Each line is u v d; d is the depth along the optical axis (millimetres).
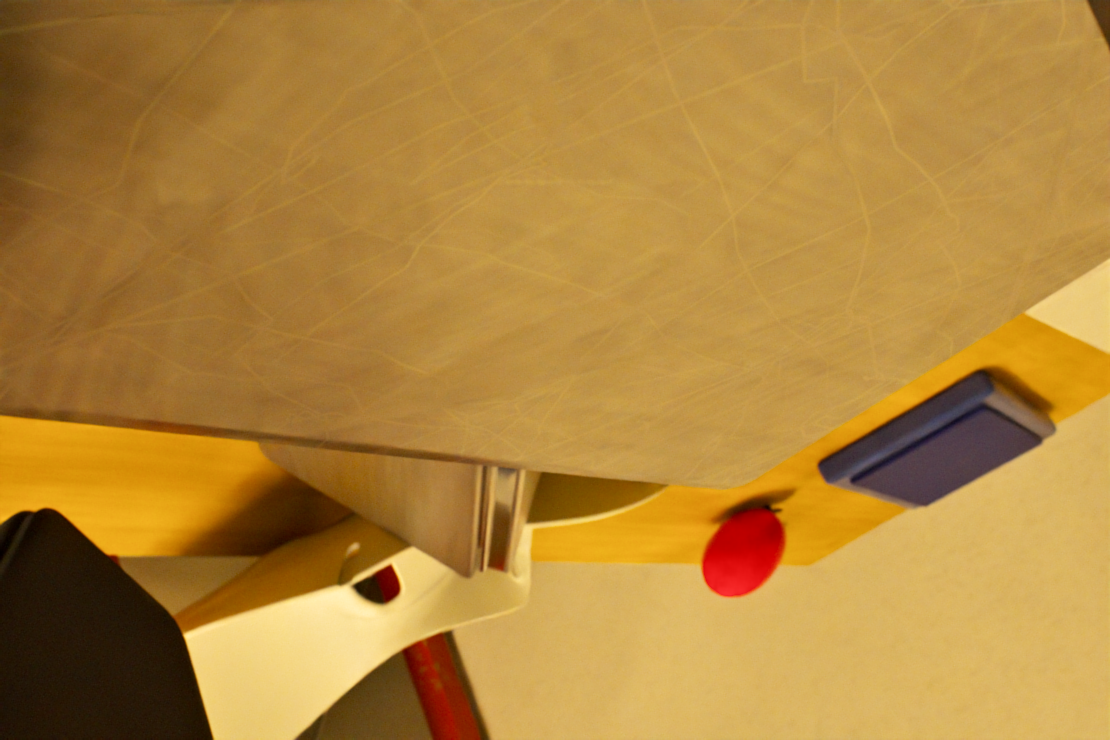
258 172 76
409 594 442
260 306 88
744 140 93
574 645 1443
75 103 66
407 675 1567
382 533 355
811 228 109
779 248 110
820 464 550
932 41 91
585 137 86
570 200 91
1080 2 94
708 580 550
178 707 80
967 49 94
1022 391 578
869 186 106
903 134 101
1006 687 1184
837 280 120
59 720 72
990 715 1189
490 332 104
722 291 113
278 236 82
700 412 136
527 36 75
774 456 158
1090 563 1157
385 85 74
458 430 117
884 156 103
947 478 601
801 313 124
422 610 464
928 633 1229
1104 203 128
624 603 1414
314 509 401
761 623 1323
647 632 1394
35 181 70
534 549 513
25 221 72
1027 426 585
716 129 91
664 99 85
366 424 109
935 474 586
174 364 90
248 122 72
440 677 1478
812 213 107
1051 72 101
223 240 80
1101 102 109
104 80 66
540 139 84
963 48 94
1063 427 1184
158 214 76
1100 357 578
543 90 80
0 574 73
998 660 1191
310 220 82
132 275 80
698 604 1365
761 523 555
